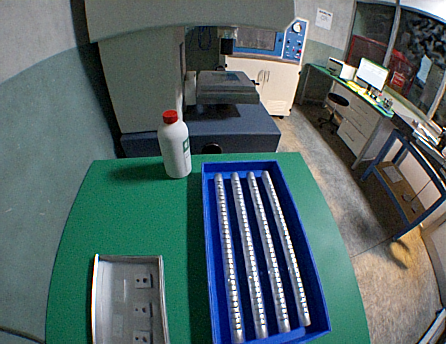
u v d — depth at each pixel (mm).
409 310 446
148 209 370
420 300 447
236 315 207
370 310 607
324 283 250
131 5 283
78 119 403
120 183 418
